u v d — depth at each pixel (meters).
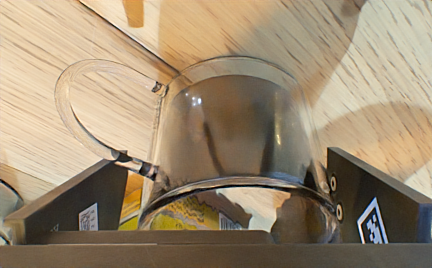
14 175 0.241
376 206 0.101
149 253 0.063
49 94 0.189
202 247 0.064
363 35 0.164
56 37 0.164
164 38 0.164
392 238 0.092
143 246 0.065
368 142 0.218
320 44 0.167
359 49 0.169
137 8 0.154
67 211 0.095
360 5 0.153
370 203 0.106
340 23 0.159
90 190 0.111
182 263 0.059
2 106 0.195
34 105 0.194
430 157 0.229
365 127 0.209
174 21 0.158
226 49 0.169
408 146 0.221
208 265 0.058
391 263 0.057
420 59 0.174
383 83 0.185
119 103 0.194
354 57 0.173
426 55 0.172
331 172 0.145
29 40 0.165
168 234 0.079
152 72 0.179
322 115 0.201
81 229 0.103
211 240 0.075
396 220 0.090
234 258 0.060
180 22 0.159
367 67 0.177
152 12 0.155
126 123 0.205
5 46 0.167
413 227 0.081
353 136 0.214
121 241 0.076
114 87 0.185
